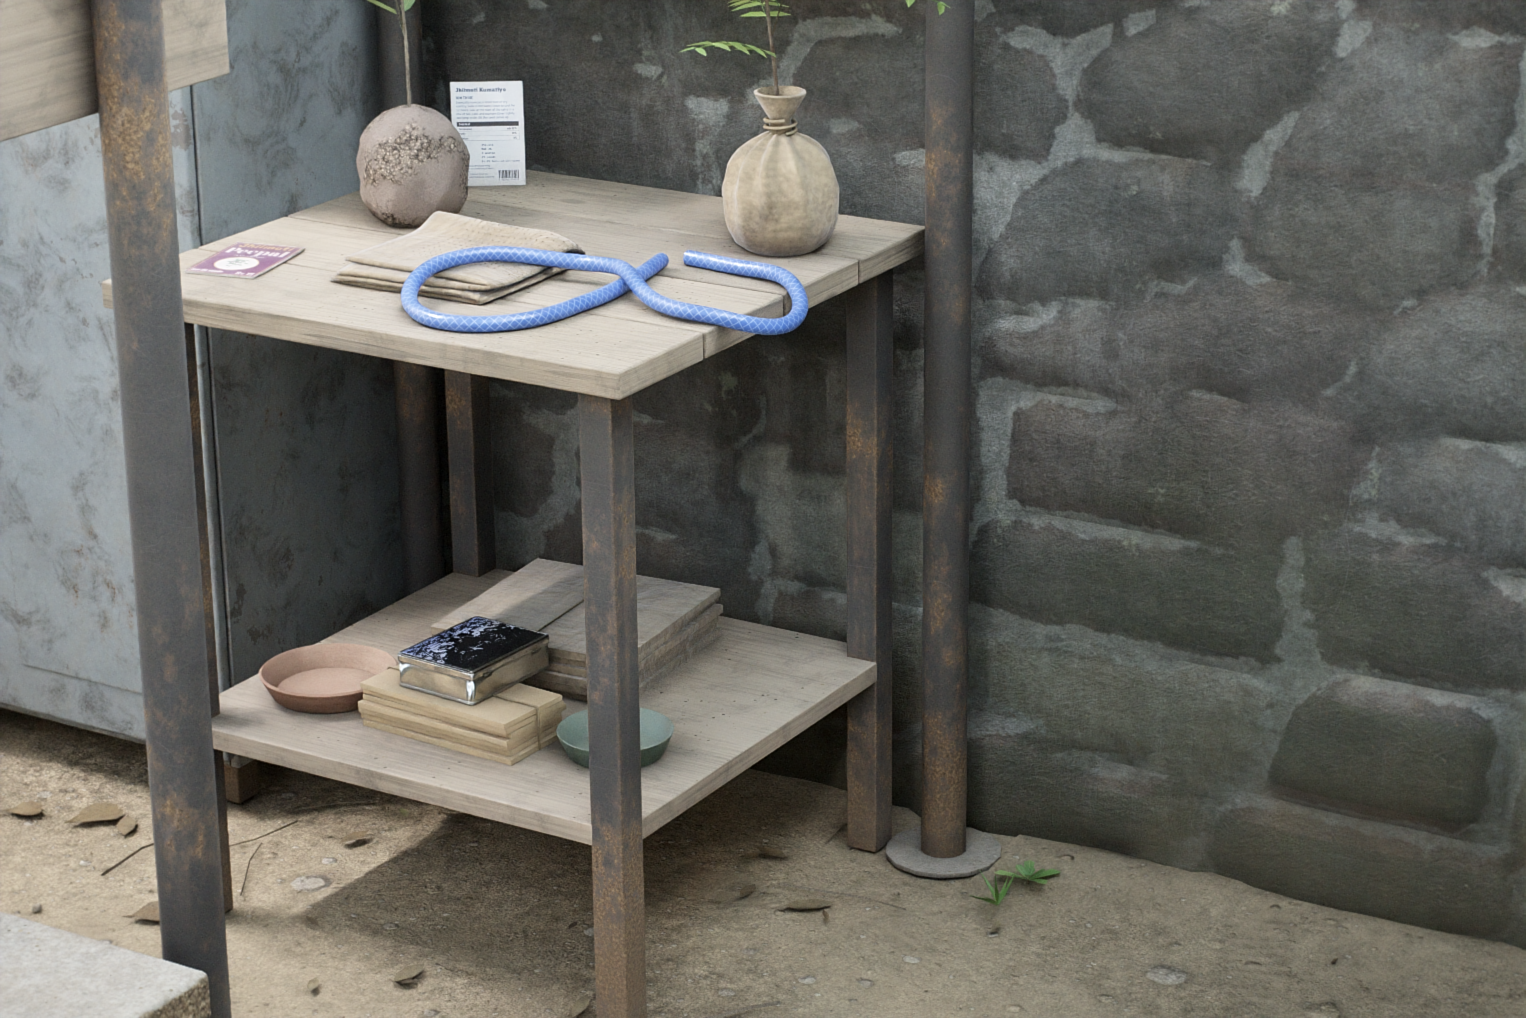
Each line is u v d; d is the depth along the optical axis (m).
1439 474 3.746
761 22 4.027
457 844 4.185
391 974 3.867
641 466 4.302
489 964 3.888
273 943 3.943
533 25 4.197
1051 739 4.107
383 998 3.812
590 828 3.643
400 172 3.891
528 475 4.404
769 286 3.696
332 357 4.267
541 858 4.146
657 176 4.175
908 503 4.122
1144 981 3.837
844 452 4.137
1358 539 3.829
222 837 3.973
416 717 3.844
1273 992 3.803
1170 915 3.977
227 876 3.993
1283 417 3.825
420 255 3.745
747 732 3.866
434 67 4.307
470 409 4.263
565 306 3.581
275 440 4.196
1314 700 3.910
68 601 4.283
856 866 4.114
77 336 4.142
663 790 3.721
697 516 4.278
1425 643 3.818
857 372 3.951
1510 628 3.759
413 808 4.285
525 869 4.119
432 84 4.312
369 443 4.362
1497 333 3.661
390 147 3.894
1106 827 4.101
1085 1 3.798
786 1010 3.778
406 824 4.244
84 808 4.274
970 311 3.902
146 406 2.725
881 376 3.950
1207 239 3.807
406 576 4.418
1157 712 4.022
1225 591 3.924
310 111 4.149
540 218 3.972
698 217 3.971
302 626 4.305
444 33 4.285
